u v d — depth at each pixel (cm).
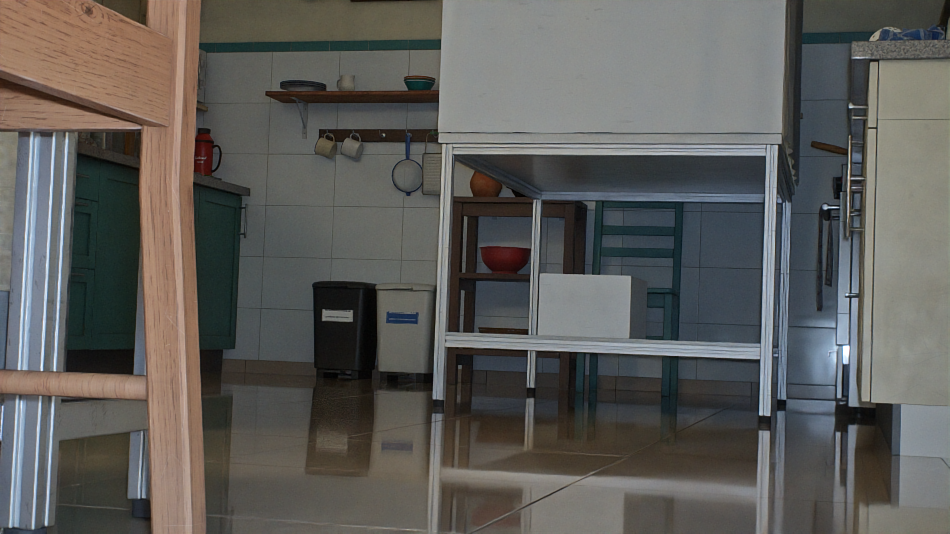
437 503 187.9
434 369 439.3
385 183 681.9
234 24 707.2
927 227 309.2
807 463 276.9
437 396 439.3
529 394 559.1
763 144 419.1
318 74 693.8
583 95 430.5
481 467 241.7
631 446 302.9
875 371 310.2
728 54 420.7
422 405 442.2
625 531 167.7
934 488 236.1
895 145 311.9
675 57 424.8
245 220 694.4
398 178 672.0
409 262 676.7
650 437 333.8
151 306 111.5
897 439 308.3
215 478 208.5
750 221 637.7
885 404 364.1
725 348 418.2
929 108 310.5
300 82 671.8
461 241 639.2
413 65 681.8
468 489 206.4
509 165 493.8
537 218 577.3
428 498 193.2
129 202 592.0
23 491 136.8
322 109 692.2
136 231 598.4
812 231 630.6
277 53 699.8
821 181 630.9
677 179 517.0
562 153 433.4
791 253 632.4
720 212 641.3
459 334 438.0
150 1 113.0
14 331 138.0
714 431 366.4
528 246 662.5
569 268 624.3
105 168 570.8
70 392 113.7
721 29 421.9
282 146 696.3
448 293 441.8
